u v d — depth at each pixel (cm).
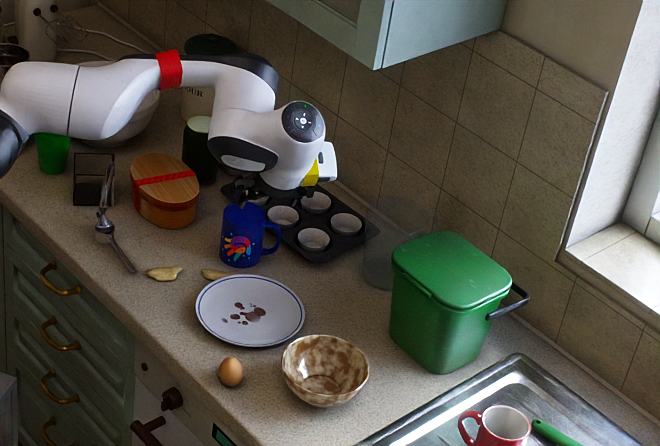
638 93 206.9
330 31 201.5
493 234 231.5
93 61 267.6
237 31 272.6
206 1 277.9
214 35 266.3
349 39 198.6
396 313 219.5
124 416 244.0
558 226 218.4
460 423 201.4
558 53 207.2
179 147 265.9
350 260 241.6
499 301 214.0
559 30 205.5
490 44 216.9
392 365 218.6
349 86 249.5
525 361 223.7
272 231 241.4
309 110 188.7
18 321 271.8
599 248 220.6
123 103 187.0
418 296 212.2
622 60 197.8
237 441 209.6
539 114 213.5
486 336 228.4
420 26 198.8
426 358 217.0
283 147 188.6
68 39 297.5
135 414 237.6
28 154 256.5
